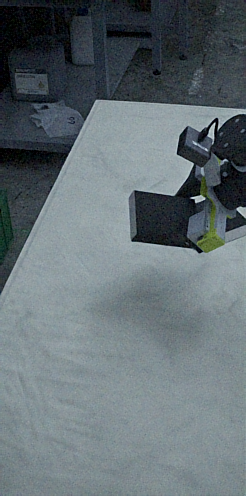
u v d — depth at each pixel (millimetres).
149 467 899
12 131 2751
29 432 949
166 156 1482
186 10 3461
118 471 896
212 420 954
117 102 1679
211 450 916
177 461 905
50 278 1196
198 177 1063
